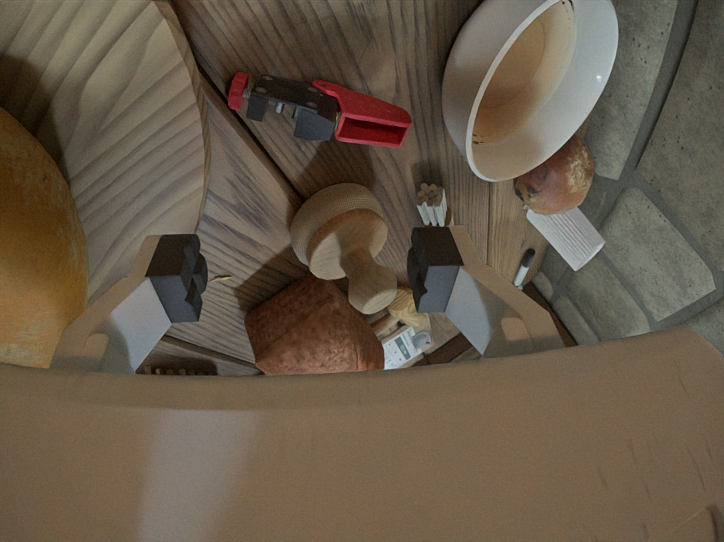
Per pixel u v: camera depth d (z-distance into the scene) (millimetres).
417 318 463
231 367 394
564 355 61
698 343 62
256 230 253
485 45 159
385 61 198
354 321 325
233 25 142
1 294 77
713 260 285
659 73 247
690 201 287
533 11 140
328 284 311
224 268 265
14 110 93
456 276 91
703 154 241
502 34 151
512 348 70
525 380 56
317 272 262
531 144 260
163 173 155
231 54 153
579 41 210
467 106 179
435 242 93
